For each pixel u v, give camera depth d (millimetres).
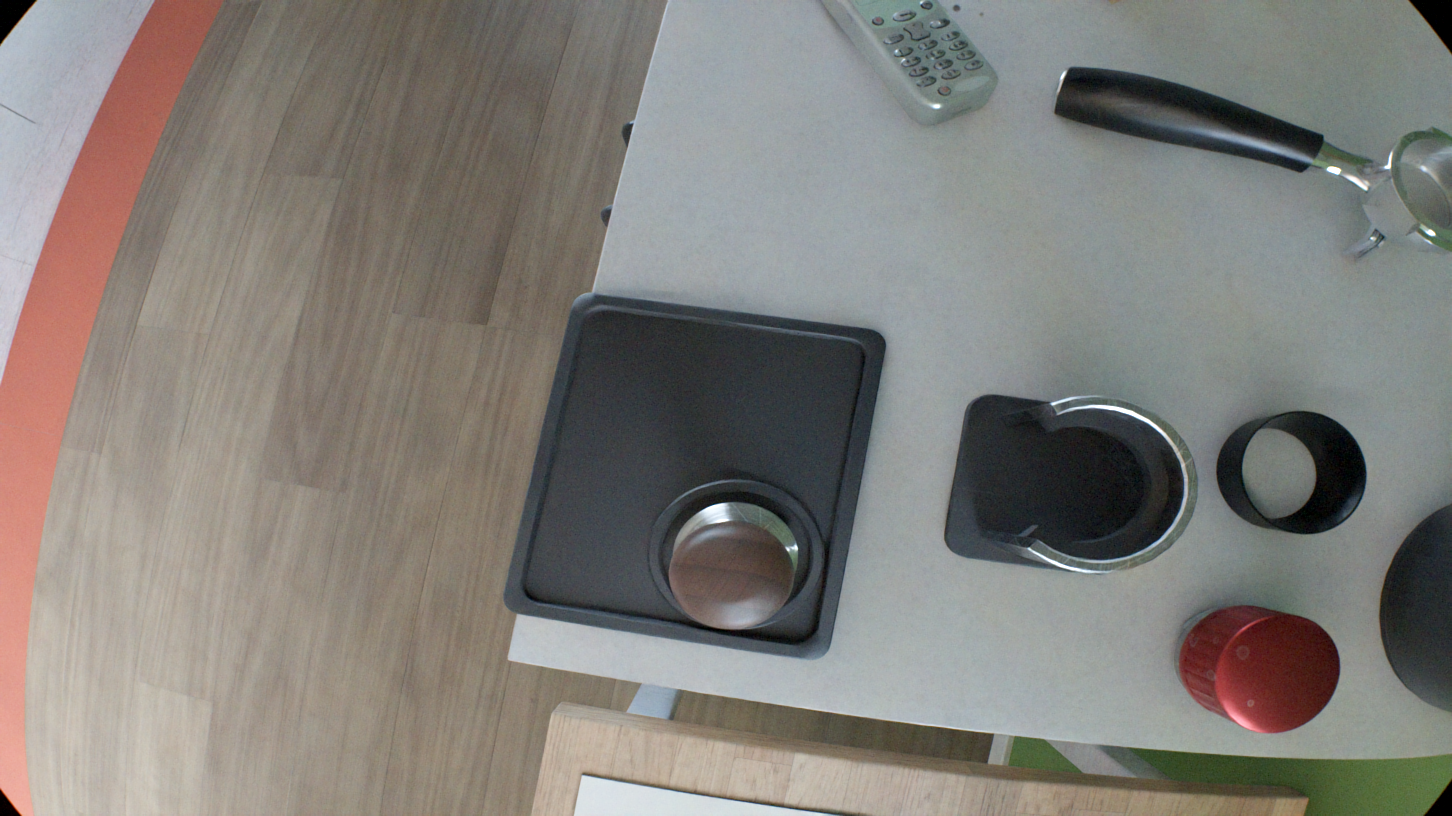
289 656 1236
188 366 1315
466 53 1377
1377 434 339
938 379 353
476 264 1316
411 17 1395
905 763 504
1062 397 349
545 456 345
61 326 1341
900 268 361
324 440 1284
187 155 1377
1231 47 370
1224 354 348
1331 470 329
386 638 1234
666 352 355
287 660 1235
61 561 1277
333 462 1278
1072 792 490
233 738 1220
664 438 349
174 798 1208
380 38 1392
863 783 497
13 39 1074
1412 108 362
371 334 1307
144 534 1276
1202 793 486
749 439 348
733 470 346
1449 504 333
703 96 377
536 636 344
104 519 1284
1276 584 332
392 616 1238
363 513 1264
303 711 1222
